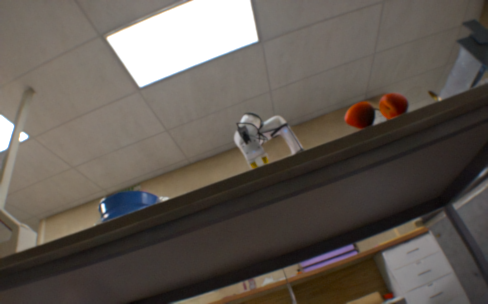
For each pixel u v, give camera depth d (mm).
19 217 3585
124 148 3035
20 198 3259
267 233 1008
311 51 2591
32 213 3588
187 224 697
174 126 2954
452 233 1541
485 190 1321
